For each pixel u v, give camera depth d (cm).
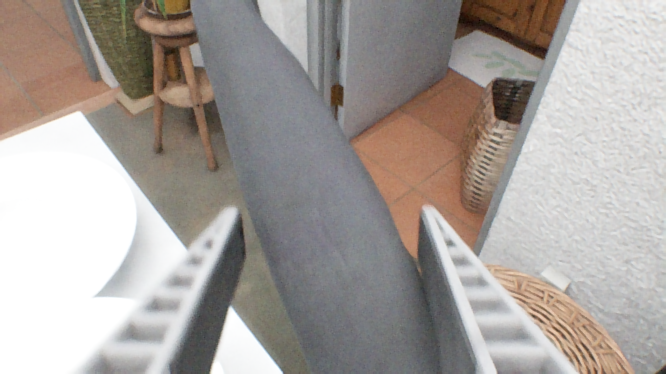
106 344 10.1
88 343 46.1
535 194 111.4
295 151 15.1
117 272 58.5
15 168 62.4
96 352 9.9
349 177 15.2
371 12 164.6
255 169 15.6
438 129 207.0
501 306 11.6
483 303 11.8
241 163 16.0
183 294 11.8
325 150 15.2
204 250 13.8
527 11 238.1
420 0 182.7
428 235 14.8
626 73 83.4
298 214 15.1
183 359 10.4
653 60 79.3
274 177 15.3
